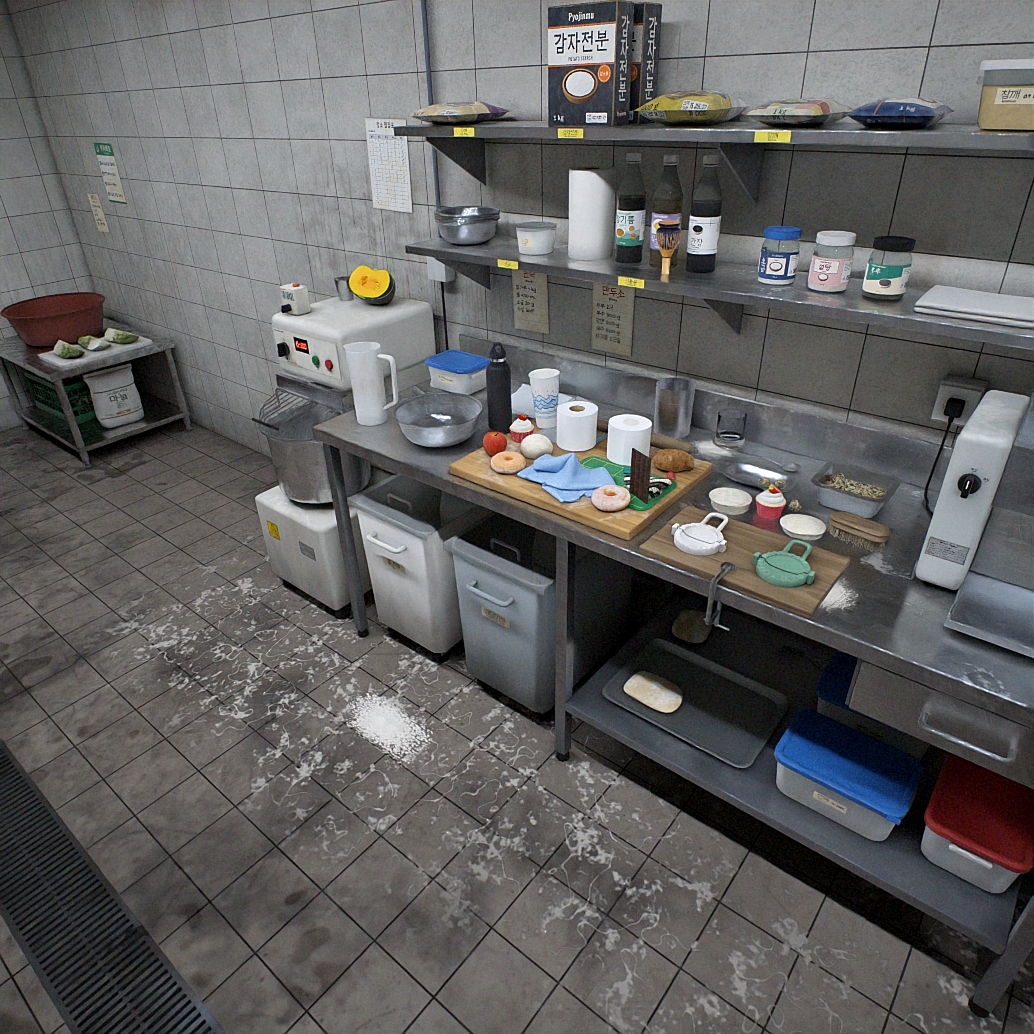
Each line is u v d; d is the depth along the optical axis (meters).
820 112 1.420
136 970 1.660
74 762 2.195
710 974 1.618
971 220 1.523
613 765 2.129
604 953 1.666
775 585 1.438
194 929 1.741
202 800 2.064
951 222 1.547
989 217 1.501
